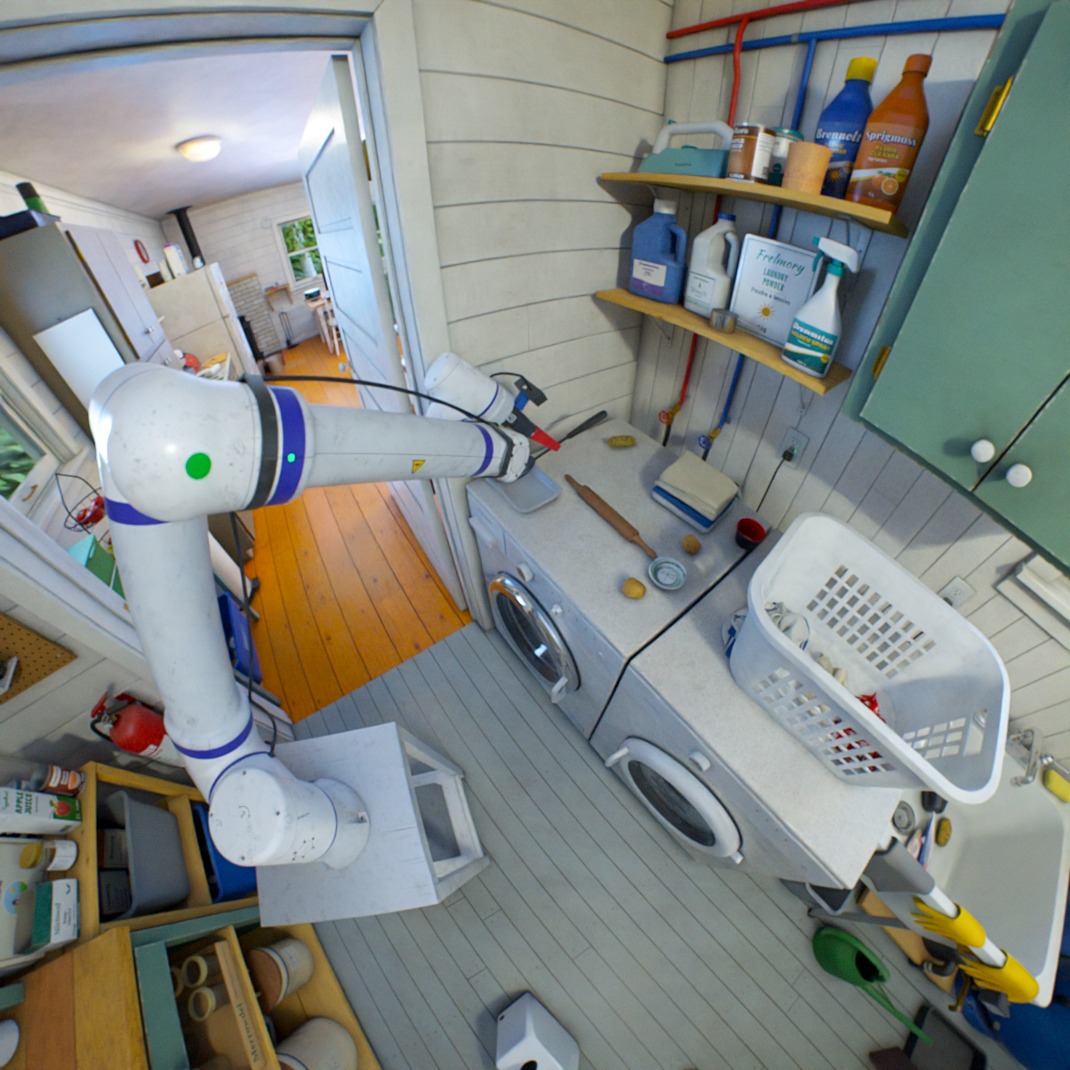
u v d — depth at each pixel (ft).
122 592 2.752
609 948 3.023
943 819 2.190
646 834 3.976
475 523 3.843
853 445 2.602
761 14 1.177
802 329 1.918
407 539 7.322
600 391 4.249
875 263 1.739
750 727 2.181
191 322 7.153
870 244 1.692
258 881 1.644
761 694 2.162
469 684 5.449
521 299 2.899
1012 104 0.501
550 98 1.742
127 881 1.901
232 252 11.709
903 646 2.427
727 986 2.558
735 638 2.590
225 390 0.827
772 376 2.975
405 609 6.291
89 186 3.689
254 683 4.504
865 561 2.111
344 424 1.255
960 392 1.178
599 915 3.311
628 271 3.294
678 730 2.408
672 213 2.393
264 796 1.365
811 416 2.834
